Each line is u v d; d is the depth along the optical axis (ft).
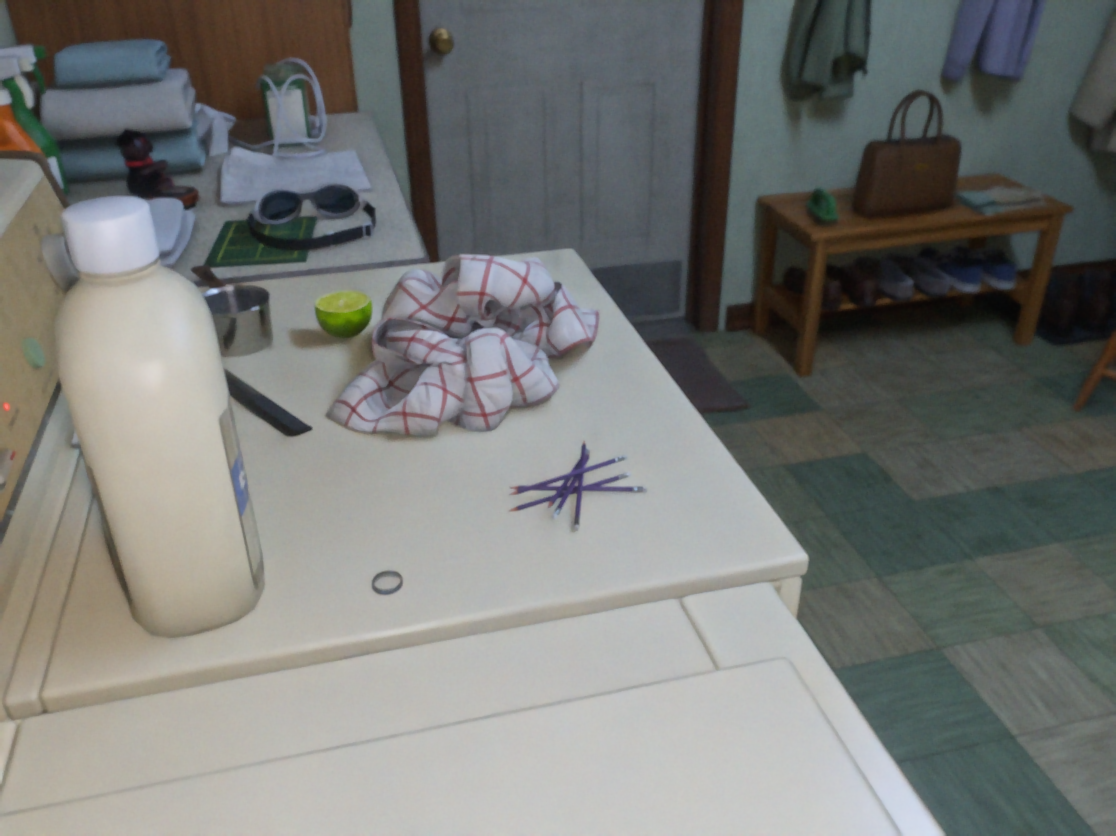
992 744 5.649
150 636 2.202
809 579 6.937
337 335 3.471
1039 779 5.434
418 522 2.560
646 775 1.774
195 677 2.130
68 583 2.382
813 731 1.856
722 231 9.900
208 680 2.143
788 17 9.037
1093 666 6.169
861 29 8.658
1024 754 5.584
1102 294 10.080
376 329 3.115
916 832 1.738
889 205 9.047
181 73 5.705
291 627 2.221
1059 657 6.241
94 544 2.498
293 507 2.627
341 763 1.807
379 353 3.086
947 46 9.570
